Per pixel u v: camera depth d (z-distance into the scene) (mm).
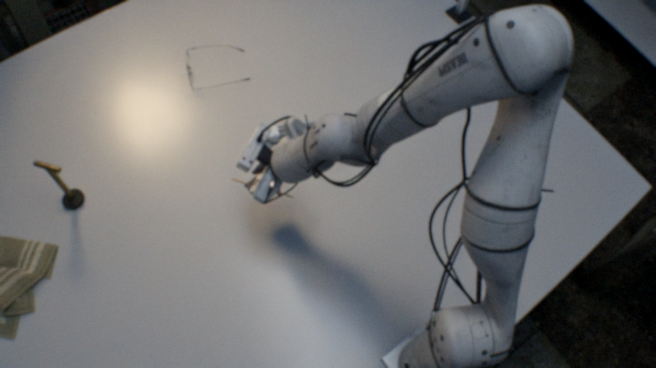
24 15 1353
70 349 937
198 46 1322
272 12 1401
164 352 954
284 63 1316
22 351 924
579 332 1751
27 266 999
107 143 1162
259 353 970
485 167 592
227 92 1258
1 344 925
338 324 1010
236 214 1105
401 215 1136
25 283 969
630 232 1966
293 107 1252
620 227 1974
